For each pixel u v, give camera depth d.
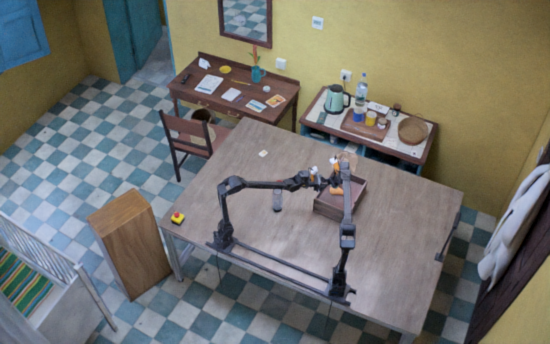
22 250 3.580
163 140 5.010
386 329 3.592
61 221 4.280
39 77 5.060
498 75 3.376
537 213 2.642
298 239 3.230
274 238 3.236
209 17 4.343
